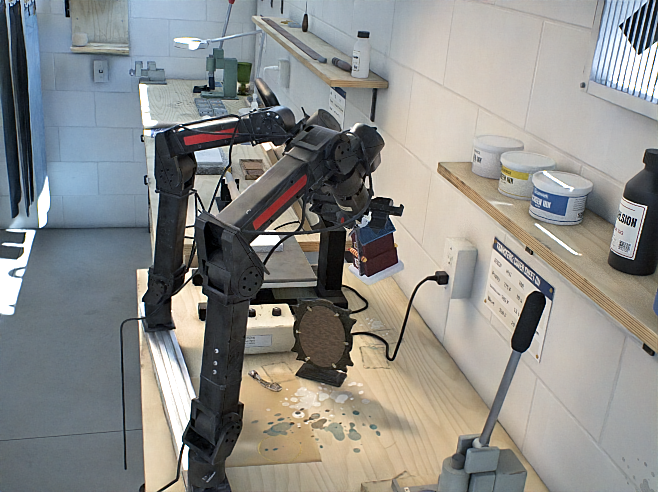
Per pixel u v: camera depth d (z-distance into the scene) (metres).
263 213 1.132
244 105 3.818
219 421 1.205
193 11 4.216
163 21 4.199
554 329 1.341
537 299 1.059
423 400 1.599
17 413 2.839
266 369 1.664
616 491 1.179
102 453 2.667
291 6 3.394
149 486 1.295
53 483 2.510
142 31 4.193
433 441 1.472
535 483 1.380
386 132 2.187
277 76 3.507
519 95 1.440
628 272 0.986
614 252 0.996
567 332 1.301
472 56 1.632
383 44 2.194
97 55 4.185
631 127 1.122
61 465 2.593
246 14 4.290
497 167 1.331
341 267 1.953
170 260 1.650
